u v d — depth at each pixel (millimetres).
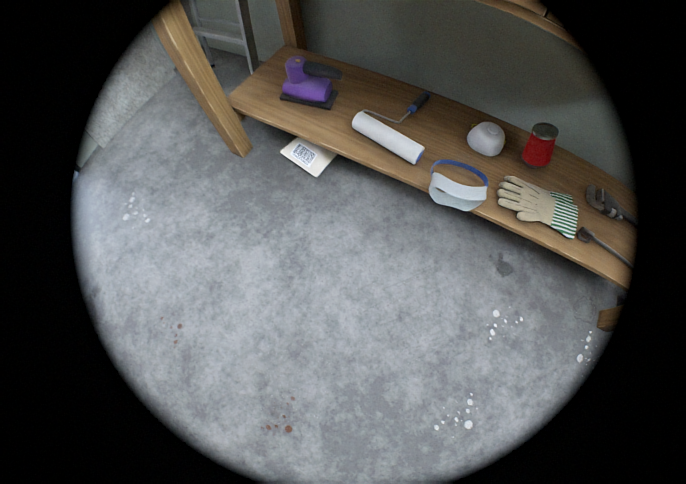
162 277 816
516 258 852
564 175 737
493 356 725
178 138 1066
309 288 810
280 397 680
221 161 1012
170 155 1028
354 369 715
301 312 780
